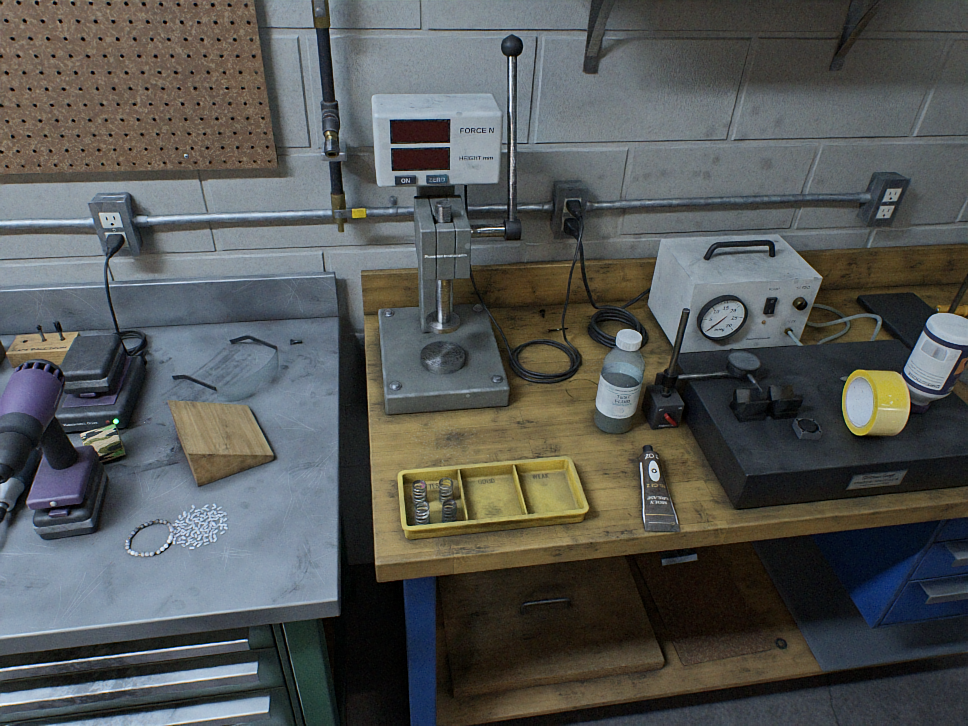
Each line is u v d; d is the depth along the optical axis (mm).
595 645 1642
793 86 1381
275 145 1279
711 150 1435
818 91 1395
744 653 1681
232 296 1416
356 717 1704
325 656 1134
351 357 1601
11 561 980
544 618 1692
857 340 1497
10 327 1380
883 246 1654
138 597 944
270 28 1176
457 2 1194
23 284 1372
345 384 1645
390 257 1464
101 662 977
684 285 1363
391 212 1383
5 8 1076
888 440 1133
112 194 1283
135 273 1395
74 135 1201
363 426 1731
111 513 1053
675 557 1879
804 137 1451
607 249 1538
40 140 1197
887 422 1079
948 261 1662
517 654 1616
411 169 1127
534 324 1494
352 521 1934
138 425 1203
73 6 1089
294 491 1102
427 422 1239
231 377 1314
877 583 1437
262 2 1148
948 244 1649
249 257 1413
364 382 1650
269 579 975
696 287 1324
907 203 1591
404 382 1253
